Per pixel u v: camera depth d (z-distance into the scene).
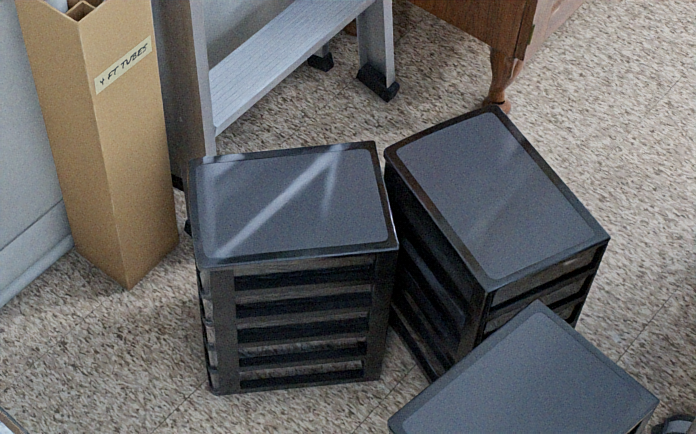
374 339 1.693
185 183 1.877
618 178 2.002
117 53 1.537
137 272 1.915
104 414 1.791
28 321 1.905
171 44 1.658
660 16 2.233
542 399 1.365
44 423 1.789
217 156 1.625
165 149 1.772
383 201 1.557
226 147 2.105
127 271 1.885
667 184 1.988
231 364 1.722
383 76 2.128
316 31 1.852
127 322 1.891
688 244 1.910
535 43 1.944
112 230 1.802
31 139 1.777
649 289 1.863
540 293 1.532
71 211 1.874
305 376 1.790
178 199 2.039
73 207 1.856
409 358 1.815
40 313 1.913
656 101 2.103
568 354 1.399
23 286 1.941
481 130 1.622
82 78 1.526
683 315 1.829
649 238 1.922
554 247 1.494
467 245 1.505
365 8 1.918
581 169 2.020
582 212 1.524
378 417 1.757
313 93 2.171
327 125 2.121
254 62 1.812
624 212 1.958
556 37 2.217
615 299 1.856
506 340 1.417
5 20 1.585
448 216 1.536
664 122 2.072
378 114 2.129
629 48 2.187
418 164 1.593
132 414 1.788
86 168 1.714
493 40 1.966
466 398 1.373
